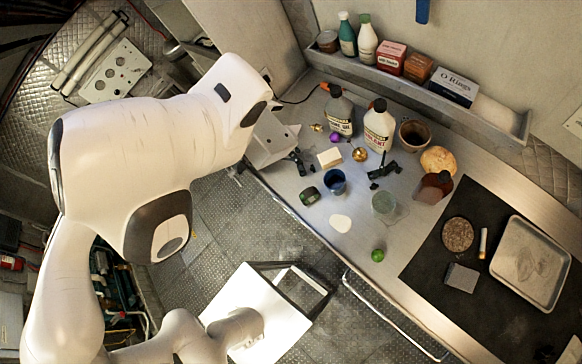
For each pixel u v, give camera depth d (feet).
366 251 1.903
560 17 0.399
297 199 2.505
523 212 1.241
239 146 0.680
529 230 1.109
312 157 2.690
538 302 0.751
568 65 0.499
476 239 1.420
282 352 1.930
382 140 2.024
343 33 1.926
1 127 3.462
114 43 5.076
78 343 0.420
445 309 1.267
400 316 3.163
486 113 1.246
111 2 4.349
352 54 2.097
